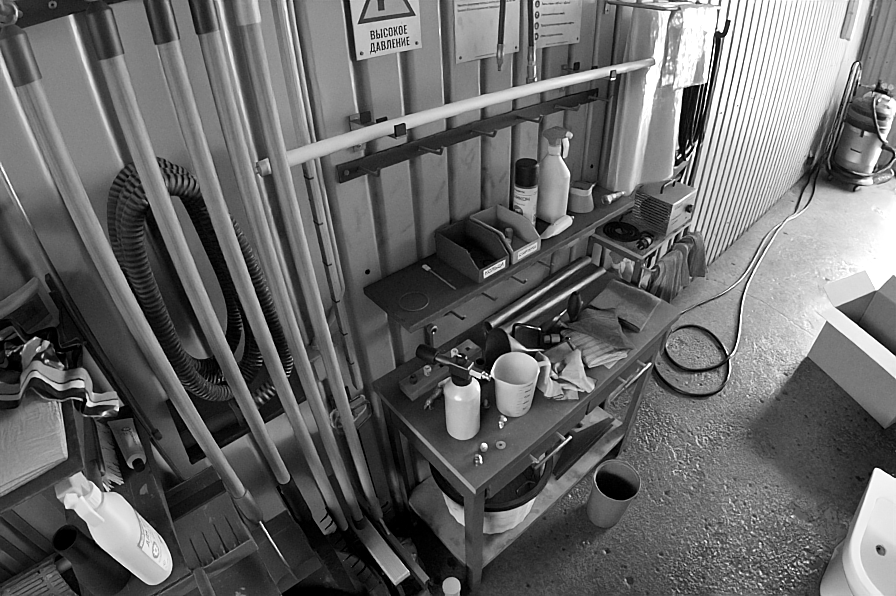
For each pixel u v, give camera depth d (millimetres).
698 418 2175
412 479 1779
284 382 811
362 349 1282
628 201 1467
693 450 2037
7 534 793
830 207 3857
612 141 1482
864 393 2083
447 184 1199
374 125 820
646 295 1559
